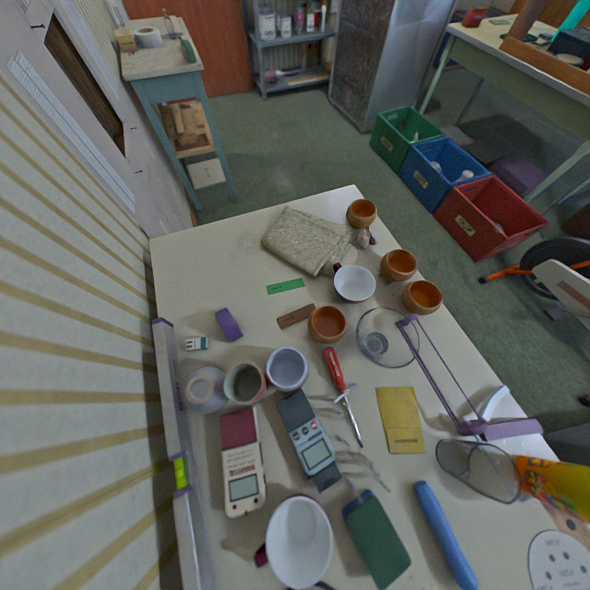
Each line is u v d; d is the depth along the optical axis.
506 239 1.331
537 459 0.385
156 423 0.450
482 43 1.450
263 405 0.451
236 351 0.499
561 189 1.918
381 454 0.415
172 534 0.390
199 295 0.560
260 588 0.339
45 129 0.426
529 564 0.351
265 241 0.606
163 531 0.373
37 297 0.298
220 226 0.663
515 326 1.363
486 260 1.581
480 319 1.382
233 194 1.771
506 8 2.804
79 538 0.251
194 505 0.357
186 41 1.020
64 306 0.334
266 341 0.509
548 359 1.275
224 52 2.310
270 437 0.426
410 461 0.411
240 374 0.450
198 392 0.393
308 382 0.470
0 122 0.334
